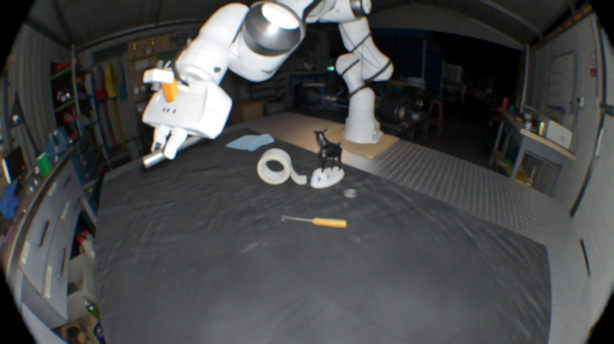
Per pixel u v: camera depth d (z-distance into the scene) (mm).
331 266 364
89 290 429
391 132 1875
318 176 593
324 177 593
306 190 593
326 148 572
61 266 241
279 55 296
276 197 563
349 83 827
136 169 714
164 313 236
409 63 7492
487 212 459
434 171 688
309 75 4720
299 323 262
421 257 364
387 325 248
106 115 1942
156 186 598
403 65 7721
